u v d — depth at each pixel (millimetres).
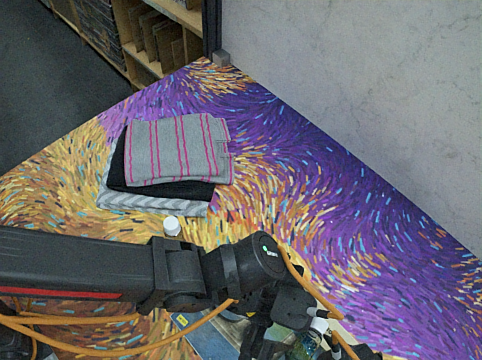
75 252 305
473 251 705
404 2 530
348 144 846
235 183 796
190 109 918
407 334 616
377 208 770
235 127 888
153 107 919
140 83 1994
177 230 651
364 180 811
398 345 604
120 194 751
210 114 885
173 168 763
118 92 2103
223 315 619
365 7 593
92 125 881
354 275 683
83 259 307
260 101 941
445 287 667
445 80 554
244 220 746
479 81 505
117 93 2098
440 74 556
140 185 749
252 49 914
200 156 802
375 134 758
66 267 291
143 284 335
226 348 586
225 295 412
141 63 1734
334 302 652
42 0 2519
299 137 876
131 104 924
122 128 877
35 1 2768
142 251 356
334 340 381
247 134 876
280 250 424
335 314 369
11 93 2098
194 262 389
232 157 829
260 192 785
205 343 590
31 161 813
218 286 394
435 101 594
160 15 1561
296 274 398
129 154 779
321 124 881
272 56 871
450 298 654
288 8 735
